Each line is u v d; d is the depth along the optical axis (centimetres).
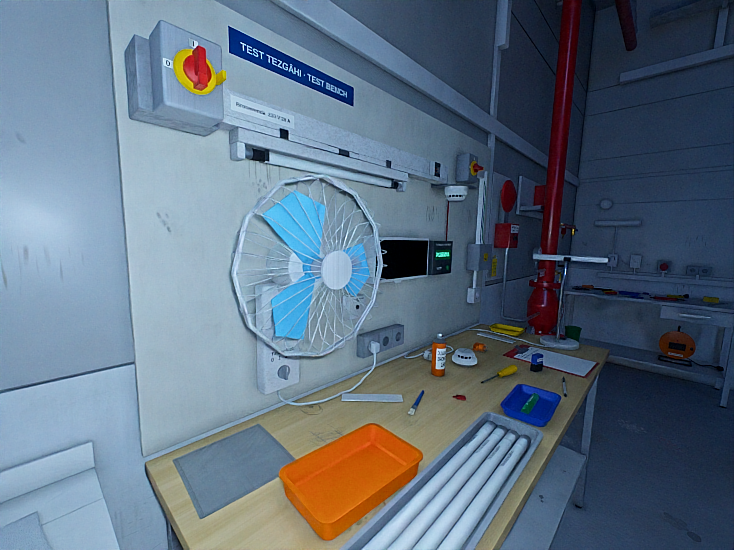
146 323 70.9
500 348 154.8
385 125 120.0
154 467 71.0
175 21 68.9
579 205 379.1
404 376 120.9
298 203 72.0
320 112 98.3
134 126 65.7
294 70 90.4
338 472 70.0
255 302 89.3
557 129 224.3
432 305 158.2
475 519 56.5
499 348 154.7
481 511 58.3
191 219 75.3
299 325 77.1
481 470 67.9
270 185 88.9
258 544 53.8
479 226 183.2
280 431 85.1
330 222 105.8
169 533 73.4
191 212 75.1
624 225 348.8
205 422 82.7
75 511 59.4
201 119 59.4
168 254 72.6
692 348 294.3
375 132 116.6
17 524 55.9
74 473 68.2
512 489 66.9
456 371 126.5
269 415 92.6
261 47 82.9
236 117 69.6
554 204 229.7
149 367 72.2
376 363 131.1
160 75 52.8
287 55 88.4
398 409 97.3
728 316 264.9
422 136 137.5
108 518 58.1
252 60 81.6
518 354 145.7
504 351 150.7
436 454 77.3
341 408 97.2
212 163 77.3
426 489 62.4
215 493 64.1
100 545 53.0
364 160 98.8
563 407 100.6
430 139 142.0
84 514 58.8
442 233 157.9
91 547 52.6
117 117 63.6
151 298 71.1
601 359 142.9
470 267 178.4
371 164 101.4
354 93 107.4
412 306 145.7
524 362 137.4
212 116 58.4
